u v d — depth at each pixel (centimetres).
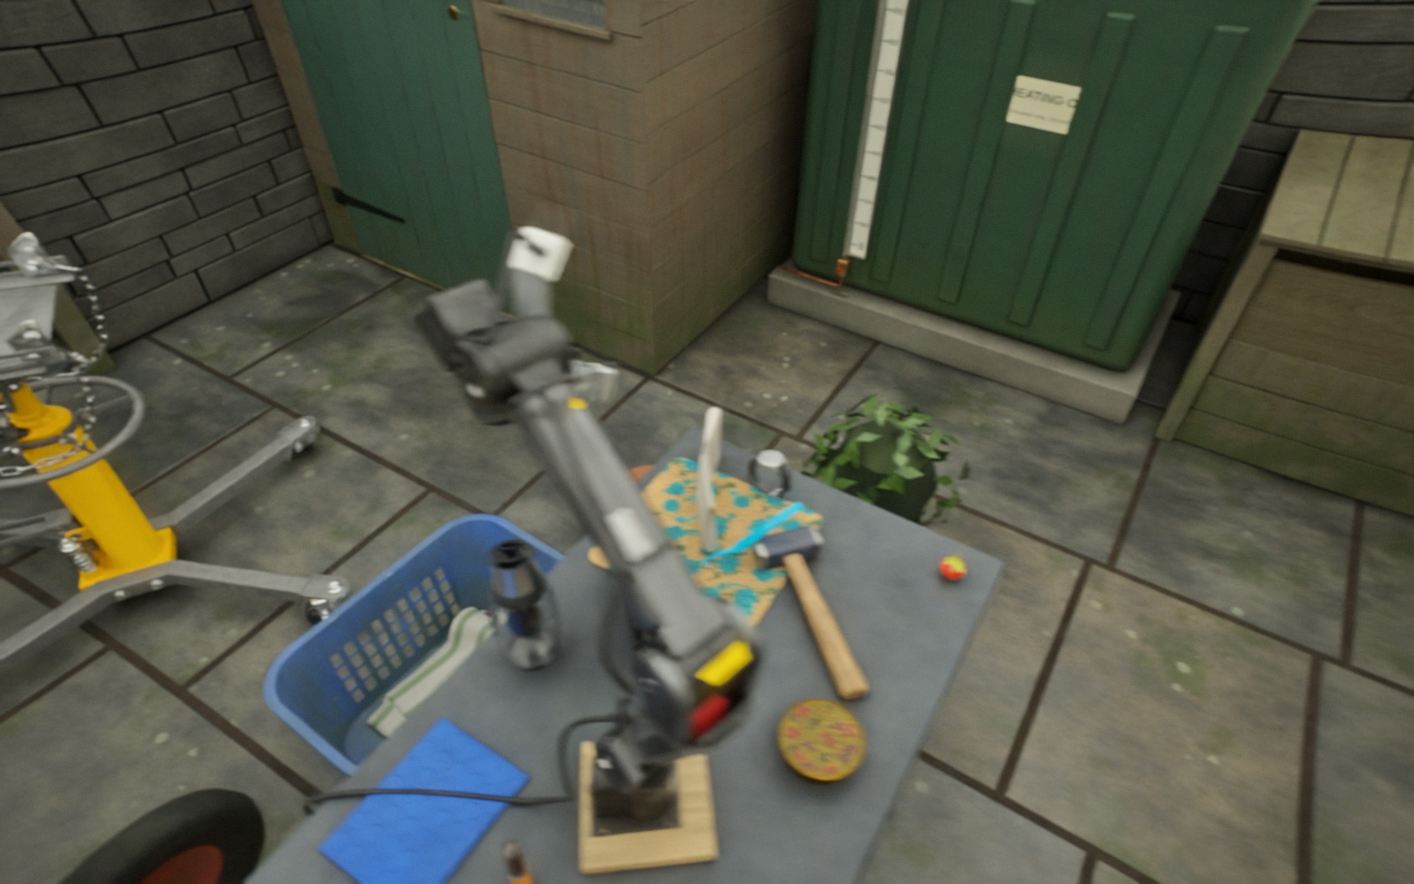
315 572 215.2
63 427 178.1
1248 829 172.4
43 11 239.9
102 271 269.9
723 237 278.8
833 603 118.1
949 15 224.3
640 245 243.0
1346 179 227.6
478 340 63.3
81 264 264.8
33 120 244.8
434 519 228.6
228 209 295.4
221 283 302.8
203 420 256.7
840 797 98.3
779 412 262.8
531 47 222.7
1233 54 197.0
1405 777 182.5
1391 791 180.1
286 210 313.3
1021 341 271.5
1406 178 226.9
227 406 261.5
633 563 61.4
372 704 188.1
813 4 271.4
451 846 93.5
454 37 235.2
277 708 158.7
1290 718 190.0
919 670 110.6
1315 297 214.1
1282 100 251.6
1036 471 245.1
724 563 122.6
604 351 280.8
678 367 279.0
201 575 202.1
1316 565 221.4
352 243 325.2
